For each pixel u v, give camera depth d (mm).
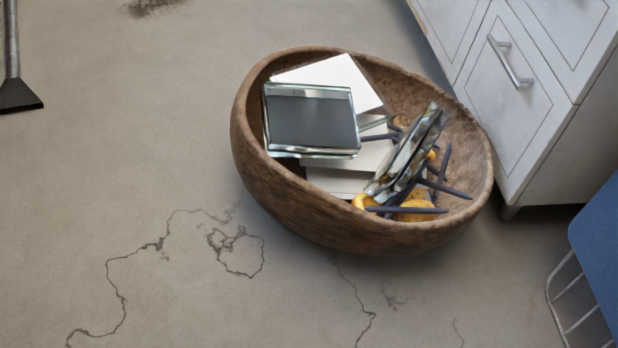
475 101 1173
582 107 877
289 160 1183
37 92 1293
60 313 1000
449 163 1177
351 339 1016
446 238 996
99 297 1024
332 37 1487
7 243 1068
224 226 1129
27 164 1176
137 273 1057
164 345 984
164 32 1442
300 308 1044
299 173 1172
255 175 1000
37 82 1311
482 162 1088
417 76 1193
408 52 1485
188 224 1125
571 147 959
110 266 1061
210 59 1396
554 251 1160
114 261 1067
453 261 1125
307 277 1081
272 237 1124
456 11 1212
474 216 995
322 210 954
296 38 1471
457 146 1176
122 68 1356
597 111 888
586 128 921
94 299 1021
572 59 860
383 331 1029
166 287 1046
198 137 1251
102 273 1051
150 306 1023
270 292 1057
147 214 1131
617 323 893
